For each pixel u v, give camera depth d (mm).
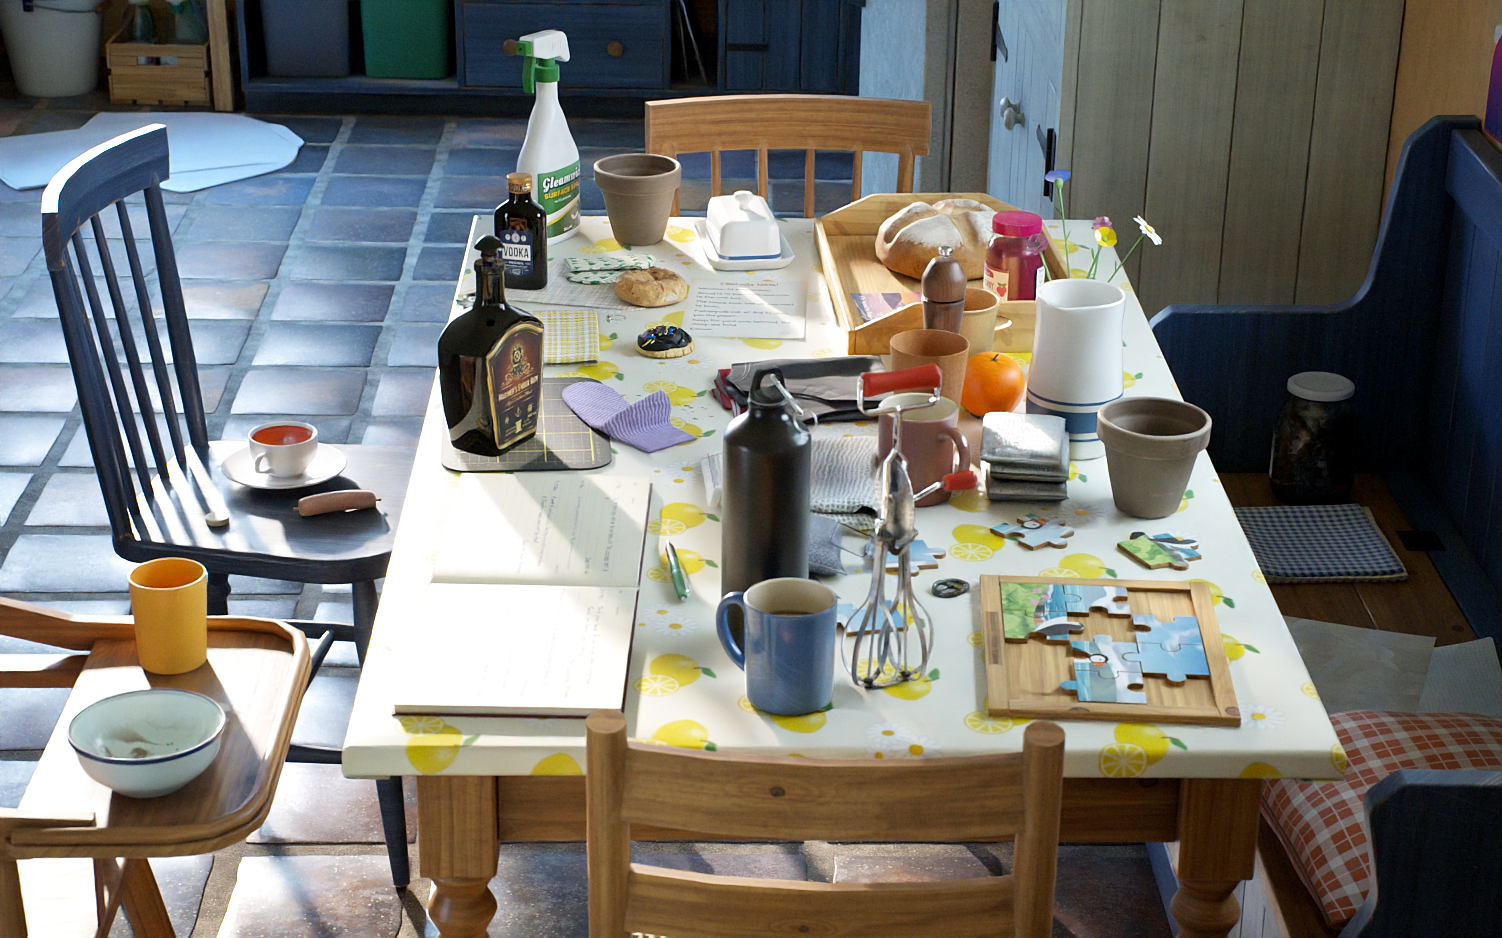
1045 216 4117
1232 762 2333
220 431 5012
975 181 4980
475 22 6866
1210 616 2550
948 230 3424
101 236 3521
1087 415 2895
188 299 5669
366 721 2355
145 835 2181
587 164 6623
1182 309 3634
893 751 2323
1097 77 3949
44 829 2182
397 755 2314
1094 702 2389
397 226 6148
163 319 5560
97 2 7046
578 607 2545
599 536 2694
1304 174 4012
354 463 3695
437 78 6992
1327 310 3637
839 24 6889
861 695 2411
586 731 2125
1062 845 3691
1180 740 2345
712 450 2931
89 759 2216
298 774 3836
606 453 2910
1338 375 3596
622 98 6989
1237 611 2582
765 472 2392
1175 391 3113
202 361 5337
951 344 2892
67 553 4506
